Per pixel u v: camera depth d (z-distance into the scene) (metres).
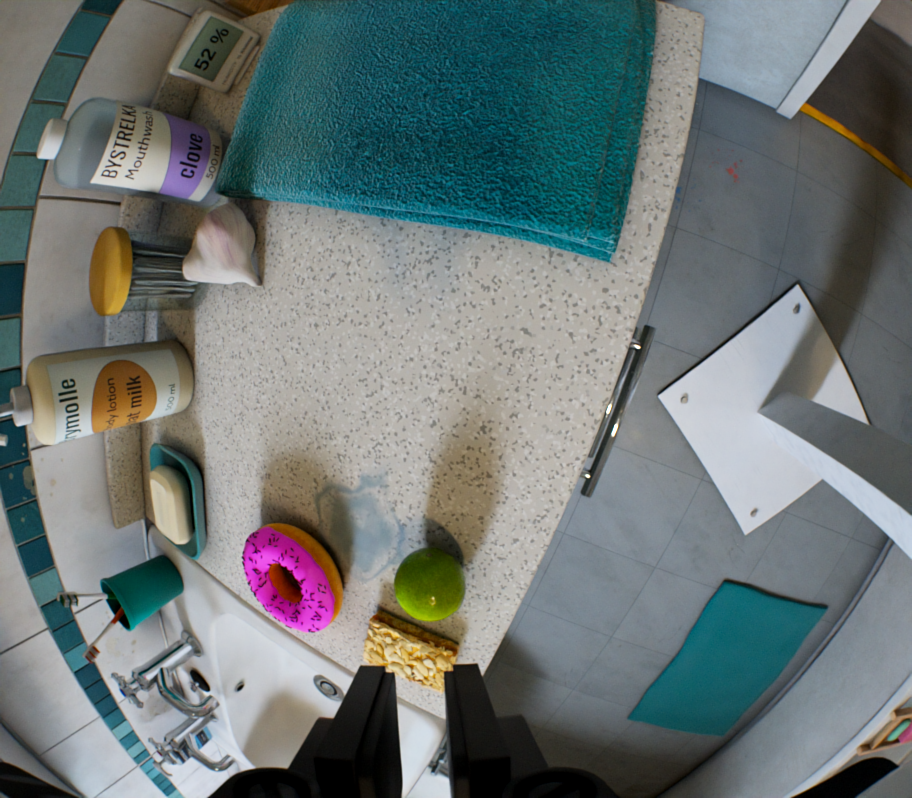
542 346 0.236
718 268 0.878
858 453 0.458
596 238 0.203
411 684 0.325
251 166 0.256
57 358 0.221
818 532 0.872
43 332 0.255
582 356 0.229
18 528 0.251
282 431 0.315
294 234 0.280
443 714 0.321
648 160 0.195
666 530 1.035
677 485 1.007
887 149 0.565
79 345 0.302
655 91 0.183
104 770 0.316
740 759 0.875
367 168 0.228
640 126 0.183
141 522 0.438
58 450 0.301
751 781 0.722
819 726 0.616
